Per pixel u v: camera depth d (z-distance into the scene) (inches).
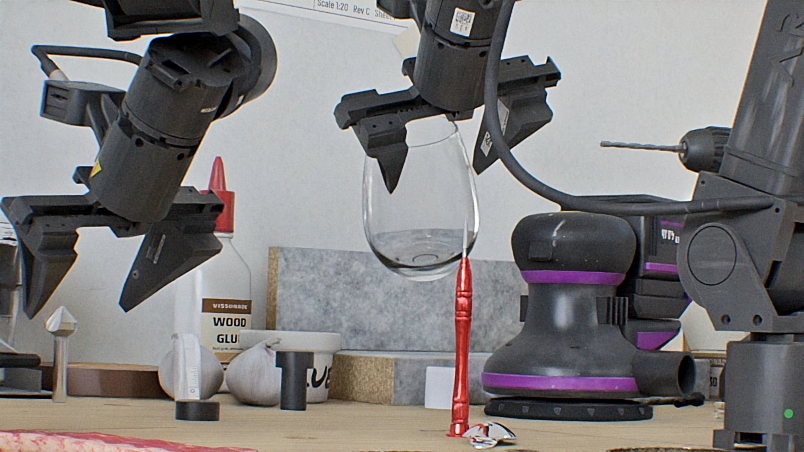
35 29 49.65
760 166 30.98
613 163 64.17
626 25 64.87
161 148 36.18
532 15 61.89
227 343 49.06
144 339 51.71
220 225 49.58
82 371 43.60
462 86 39.74
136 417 36.08
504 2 33.97
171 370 43.23
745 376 30.78
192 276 48.88
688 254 31.48
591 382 40.51
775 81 30.82
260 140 54.54
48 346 49.67
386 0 42.15
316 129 55.89
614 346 41.63
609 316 42.14
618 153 64.35
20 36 49.33
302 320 52.30
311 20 55.88
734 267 30.63
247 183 54.19
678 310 45.91
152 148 36.15
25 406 37.87
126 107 36.25
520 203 61.23
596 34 63.86
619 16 64.66
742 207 30.56
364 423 37.44
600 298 41.99
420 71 40.20
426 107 40.87
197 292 48.79
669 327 45.78
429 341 55.48
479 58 39.08
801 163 30.58
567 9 62.98
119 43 51.44
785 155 30.56
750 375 30.68
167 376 43.24
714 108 67.82
